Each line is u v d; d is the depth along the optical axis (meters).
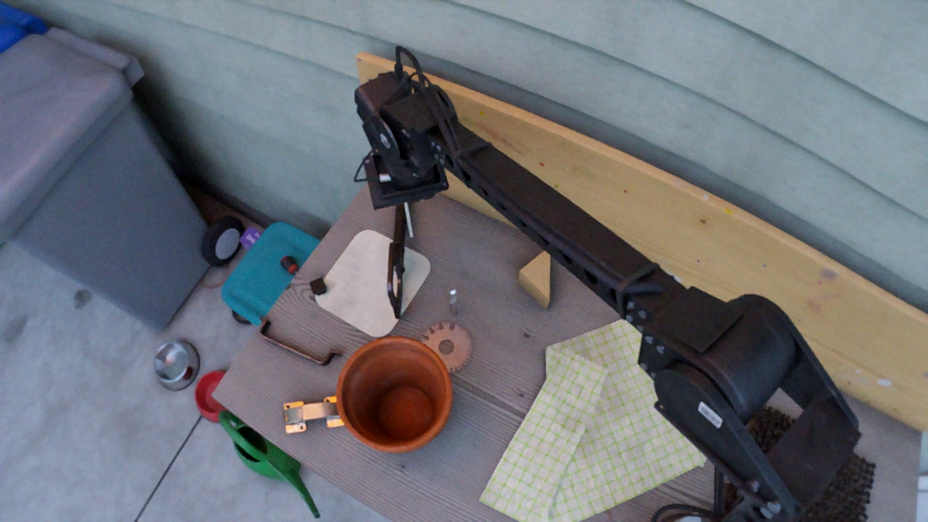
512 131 0.740
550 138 0.710
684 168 0.694
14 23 1.247
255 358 0.841
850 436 0.261
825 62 0.435
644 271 0.346
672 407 0.314
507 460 0.762
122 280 1.443
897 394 0.698
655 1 0.512
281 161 1.384
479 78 0.767
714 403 0.268
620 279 0.351
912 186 0.474
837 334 0.683
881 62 0.399
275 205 1.719
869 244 0.577
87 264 1.272
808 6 0.405
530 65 0.687
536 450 0.767
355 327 0.868
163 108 1.572
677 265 0.785
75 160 1.075
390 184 0.701
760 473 0.255
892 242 0.551
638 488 0.735
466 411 0.801
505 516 0.724
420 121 0.502
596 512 0.720
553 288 0.897
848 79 0.432
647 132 0.670
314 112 1.090
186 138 1.680
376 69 0.776
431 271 0.915
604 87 0.653
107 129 1.147
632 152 0.724
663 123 0.645
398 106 0.527
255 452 1.333
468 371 0.831
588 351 0.842
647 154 0.712
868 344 0.654
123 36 1.269
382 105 0.584
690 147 0.649
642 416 0.786
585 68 0.646
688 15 0.503
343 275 0.910
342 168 1.227
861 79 0.423
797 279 0.651
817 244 0.648
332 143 1.169
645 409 0.791
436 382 0.728
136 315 1.579
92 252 1.275
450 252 0.932
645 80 0.612
